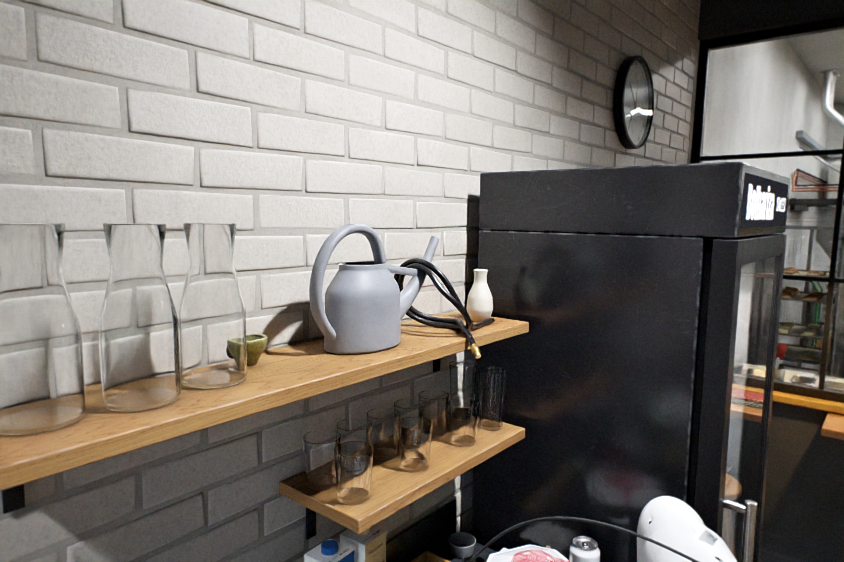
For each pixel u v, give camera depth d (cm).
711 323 120.8
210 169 99.1
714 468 122.9
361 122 125.4
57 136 81.2
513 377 151.9
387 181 133.0
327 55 116.5
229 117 101.0
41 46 79.1
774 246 149.1
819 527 288.1
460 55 150.2
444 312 154.8
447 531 162.7
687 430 125.6
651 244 127.0
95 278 86.6
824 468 284.5
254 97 104.6
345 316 105.9
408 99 136.6
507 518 156.9
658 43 261.1
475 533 164.1
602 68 217.7
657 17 257.4
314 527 123.4
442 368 156.3
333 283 107.6
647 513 91.9
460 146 153.8
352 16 120.8
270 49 106.2
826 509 285.6
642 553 85.3
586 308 137.6
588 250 136.1
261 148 106.7
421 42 138.2
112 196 87.4
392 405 141.3
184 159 95.4
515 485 154.4
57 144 81.3
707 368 122.0
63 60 81.2
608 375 135.6
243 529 110.8
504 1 163.7
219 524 106.9
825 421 267.2
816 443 285.6
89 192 85.0
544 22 181.8
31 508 83.2
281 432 115.7
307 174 115.1
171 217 94.5
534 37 178.0
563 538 146.7
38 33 78.8
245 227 105.2
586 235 136.2
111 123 86.5
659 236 126.0
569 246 139.0
